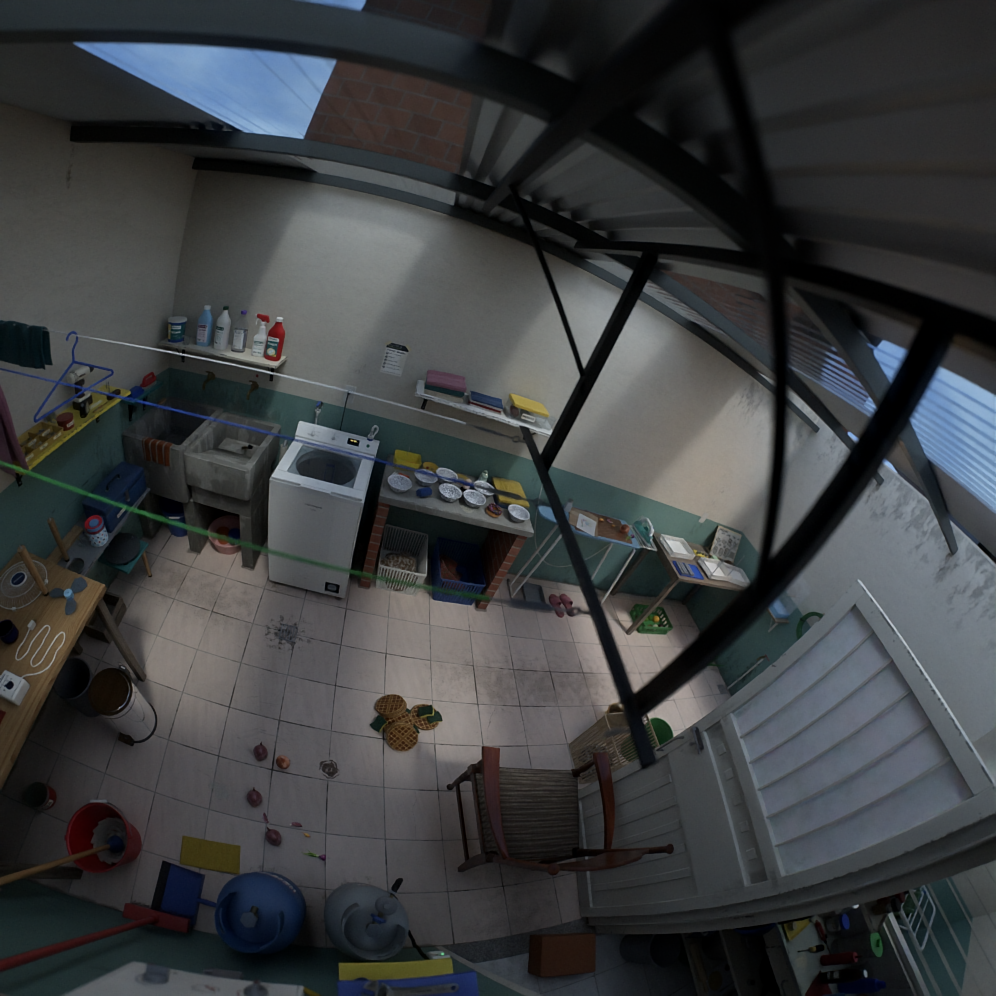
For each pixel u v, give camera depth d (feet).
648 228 2.614
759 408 9.000
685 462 9.794
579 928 3.920
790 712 3.200
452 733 6.734
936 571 5.213
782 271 0.524
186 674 5.059
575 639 10.155
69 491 3.711
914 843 1.187
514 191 2.008
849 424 4.959
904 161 0.383
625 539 9.618
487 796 4.044
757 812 2.836
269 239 5.221
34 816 1.712
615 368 7.987
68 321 2.748
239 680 5.594
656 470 9.826
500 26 0.657
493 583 9.248
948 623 4.612
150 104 1.239
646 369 8.065
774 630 9.665
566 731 7.660
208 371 6.311
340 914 2.356
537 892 4.428
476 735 6.885
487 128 1.676
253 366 6.700
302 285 5.960
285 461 6.531
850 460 0.917
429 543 10.264
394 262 6.068
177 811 3.221
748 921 2.154
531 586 11.122
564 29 0.596
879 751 1.978
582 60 0.734
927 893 2.323
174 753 3.894
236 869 3.029
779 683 3.529
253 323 6.159
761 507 11.323
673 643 11.517
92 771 2.775
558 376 7.970
